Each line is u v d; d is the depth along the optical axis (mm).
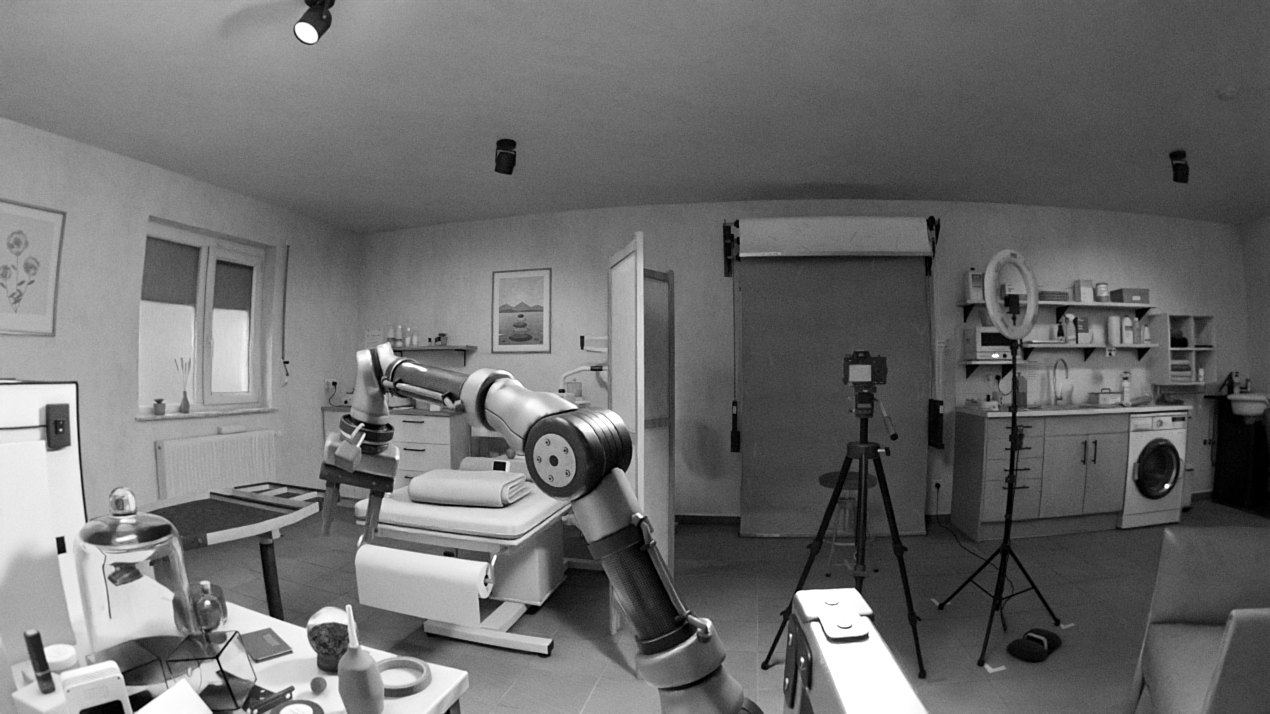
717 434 4179
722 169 3485
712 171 3528
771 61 2122
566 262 4447
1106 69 1691
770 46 2003
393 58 2003
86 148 2110
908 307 3651
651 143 3074
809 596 232
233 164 2853
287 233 3911
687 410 4229
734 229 4173
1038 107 2169
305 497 1753
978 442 3327
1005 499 3183
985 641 1790
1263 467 2669
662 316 2665
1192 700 689
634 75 2286
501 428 504
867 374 1681
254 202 3533
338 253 4553
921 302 3629
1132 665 1442
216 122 2276
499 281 4556
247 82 1971
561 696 1794
